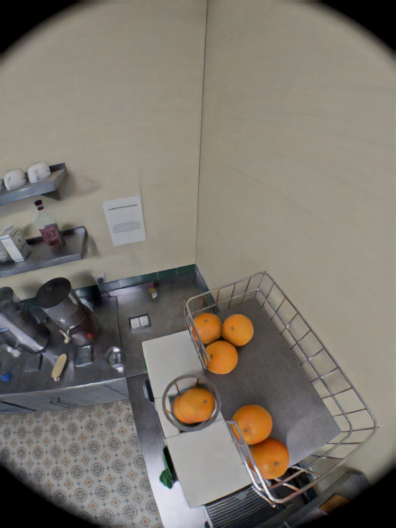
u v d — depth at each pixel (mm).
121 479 899
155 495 464
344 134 248
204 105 718
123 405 1402
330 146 285
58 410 1238
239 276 793
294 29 222
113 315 1203
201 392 327
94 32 382
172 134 790
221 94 570
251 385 348
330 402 371
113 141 717
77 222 896
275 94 357
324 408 278
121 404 1406
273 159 447
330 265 357
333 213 325
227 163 678
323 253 371
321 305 397
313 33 196
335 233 331
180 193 1020
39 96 462
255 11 271
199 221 1147
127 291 1342
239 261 767
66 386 797
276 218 500
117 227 1003
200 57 574
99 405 1363
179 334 528
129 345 1050
